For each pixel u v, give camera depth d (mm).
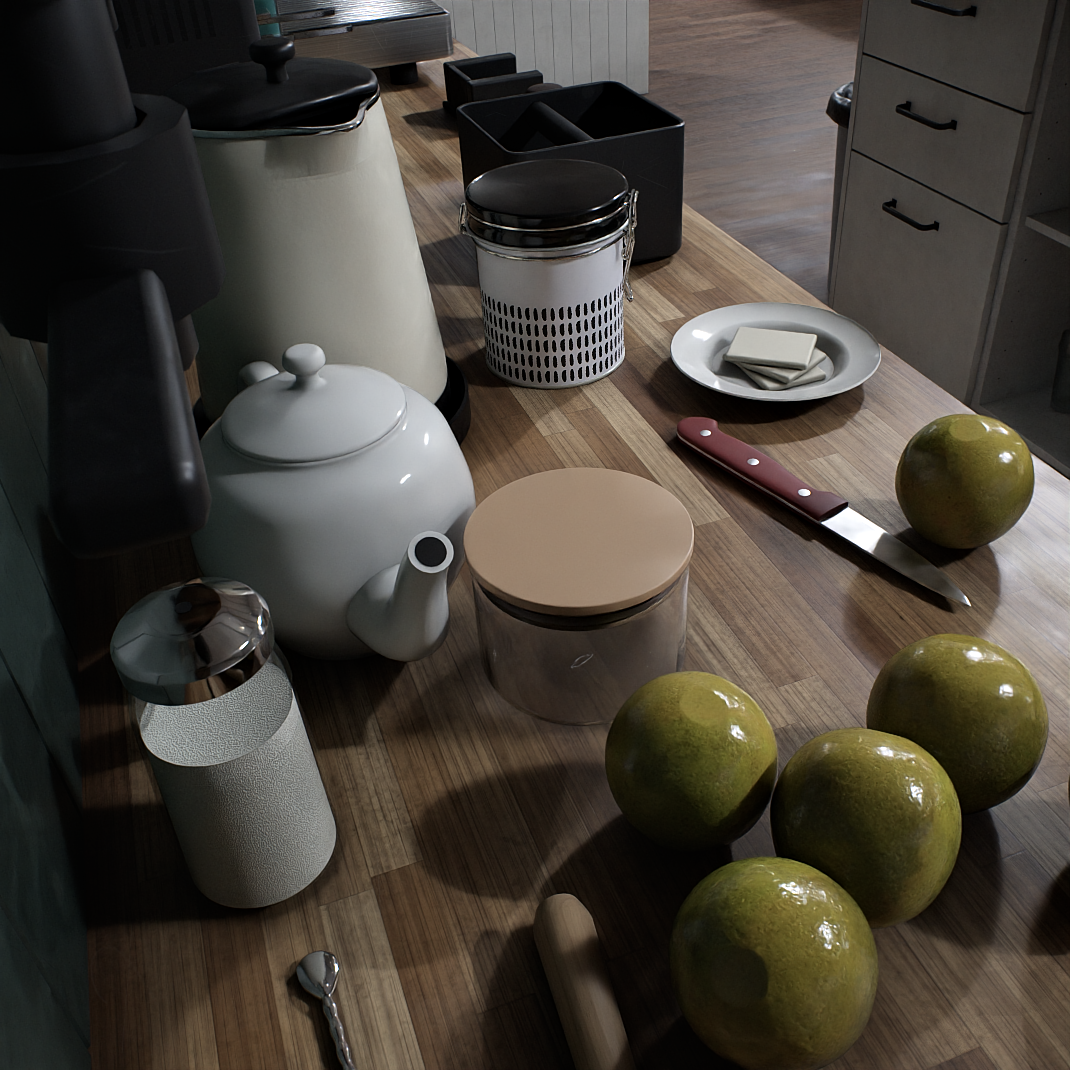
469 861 442
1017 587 555
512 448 688
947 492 543
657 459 668
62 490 69
